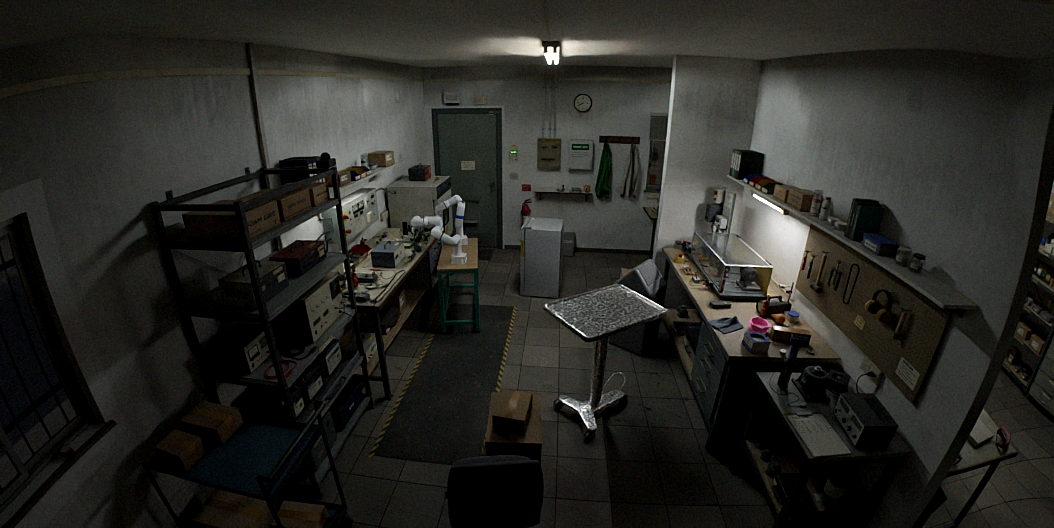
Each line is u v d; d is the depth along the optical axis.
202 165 2.128
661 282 3.789
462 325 4.403
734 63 3.540
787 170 3.116
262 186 2.653
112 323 1.617
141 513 1.675
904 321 1.809
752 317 2.752
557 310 2.818
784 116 3.141
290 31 2.117
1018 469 1.952
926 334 1.644
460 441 2.909
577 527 2.274
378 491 2.503
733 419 2.694
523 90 5.645
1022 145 1.013
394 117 4.846
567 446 2.863
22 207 1.166
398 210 4.715
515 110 5.758
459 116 5.880
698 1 1.503
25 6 0.683
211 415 1.915
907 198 1.836
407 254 3.930
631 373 3.619
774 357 2.398
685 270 3.588
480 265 5.923
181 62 1.897
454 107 5.842
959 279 1.470
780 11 1.505
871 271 2.097
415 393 3.392
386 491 2.505
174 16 1.394
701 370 2.960
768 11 1.536
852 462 1.724
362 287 3.267
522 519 1.723
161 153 1.849
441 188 4.768
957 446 1.385
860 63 2.150
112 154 1.576
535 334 4.238
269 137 2.685
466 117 5.874
